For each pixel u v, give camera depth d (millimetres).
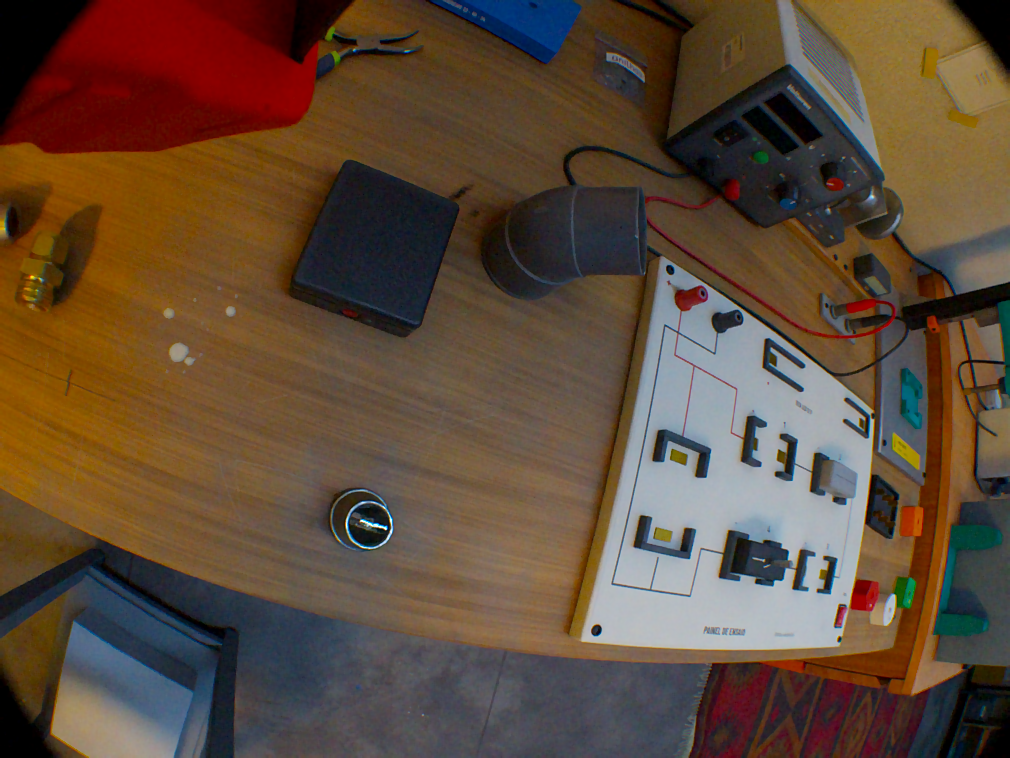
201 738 757
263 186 259
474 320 312
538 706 1262
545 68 364
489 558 299
